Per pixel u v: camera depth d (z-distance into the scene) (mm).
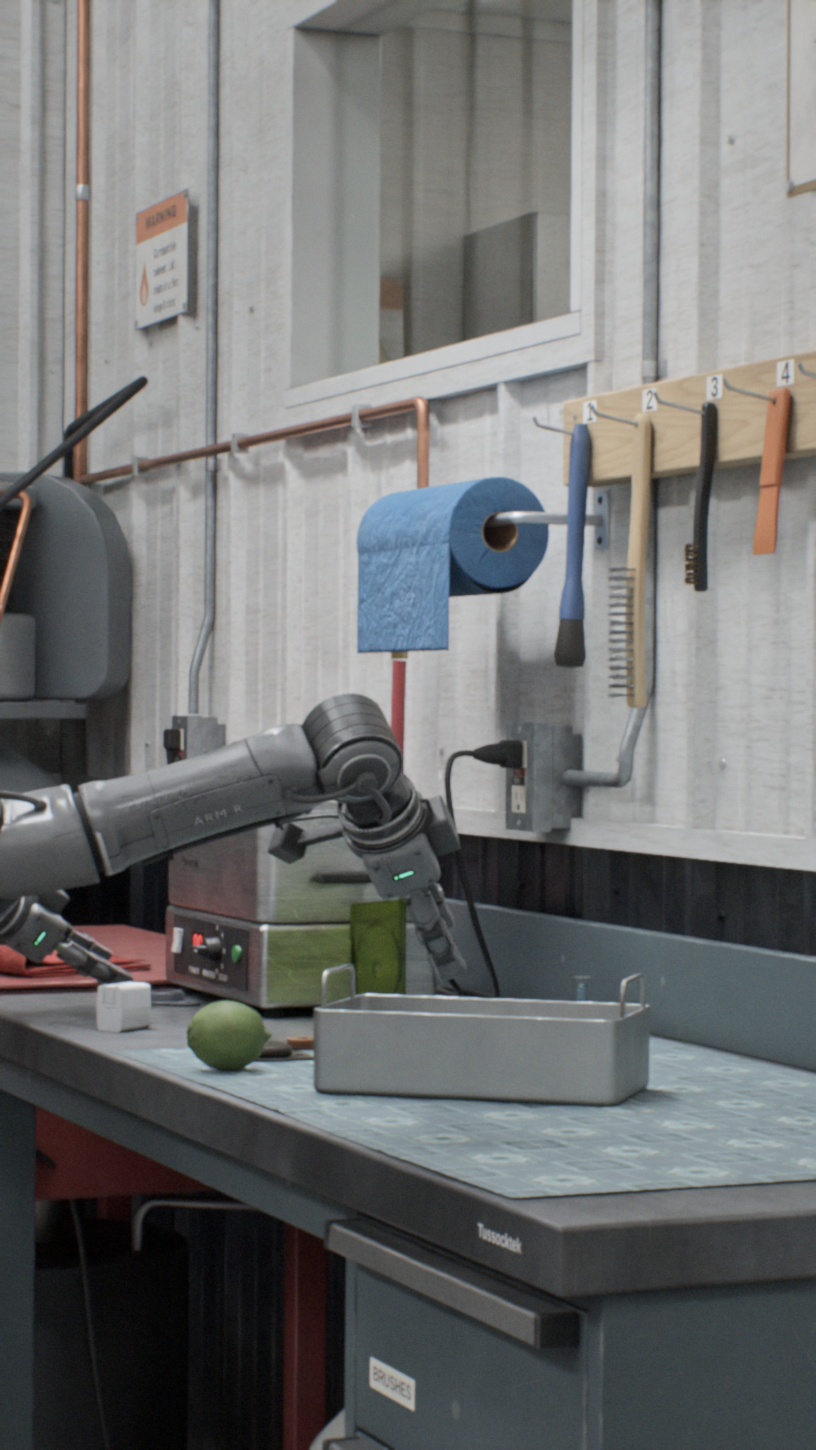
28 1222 3260
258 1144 2374
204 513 4343
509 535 3132
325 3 3848
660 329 3035
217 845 3200
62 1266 3520
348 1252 2212
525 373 3283
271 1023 3033
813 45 2711
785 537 2794
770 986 2743
